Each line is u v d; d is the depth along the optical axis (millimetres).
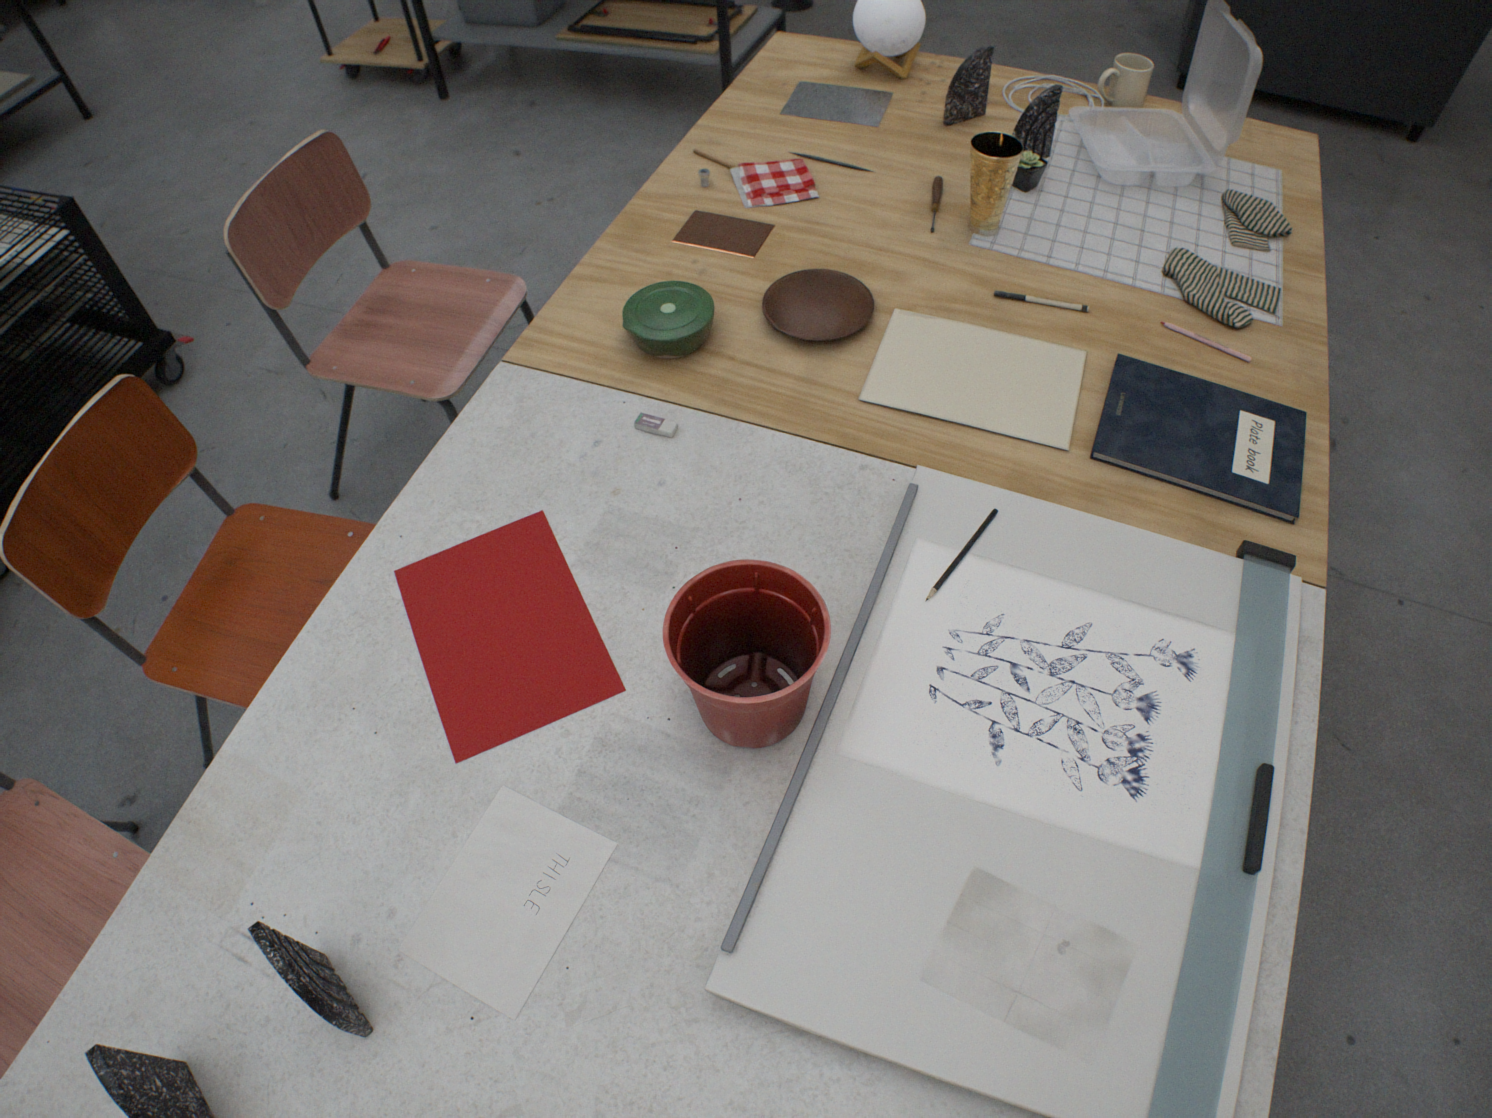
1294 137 1659
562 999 865
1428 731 1695
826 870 884
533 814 977
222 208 3093
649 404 1311
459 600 1140
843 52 1904
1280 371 1284
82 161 3458
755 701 863
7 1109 810
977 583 1058
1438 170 2827
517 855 952
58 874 1253
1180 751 921
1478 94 3118
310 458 2323
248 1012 864
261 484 2285
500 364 1382
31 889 1241
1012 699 973
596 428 1291
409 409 2396
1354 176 2816
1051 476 1194
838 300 1355
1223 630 1000
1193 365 1299
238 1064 833
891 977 820
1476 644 1796
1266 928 848
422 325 1906
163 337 2428
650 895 922
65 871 1256
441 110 3347
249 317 2695
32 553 1232
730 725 949
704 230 1539
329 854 961
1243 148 1637
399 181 3066
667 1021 848
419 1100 812
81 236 2129
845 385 1309
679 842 952
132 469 1407
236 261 1616
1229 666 974
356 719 1055
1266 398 1255
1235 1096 728
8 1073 829
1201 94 3146
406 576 1167
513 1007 861
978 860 878
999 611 1035
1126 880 852
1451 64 2690
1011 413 1255
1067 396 1268
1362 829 1597
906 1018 798
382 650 1107
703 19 3052
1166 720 944
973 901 855
